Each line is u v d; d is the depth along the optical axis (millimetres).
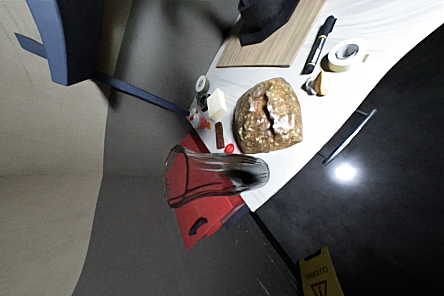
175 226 555
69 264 252
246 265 574
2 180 300
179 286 357
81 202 375
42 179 344
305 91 200
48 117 283
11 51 207
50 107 274
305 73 203
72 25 156
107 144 452
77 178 427
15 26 197
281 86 172
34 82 237
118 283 276
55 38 145
